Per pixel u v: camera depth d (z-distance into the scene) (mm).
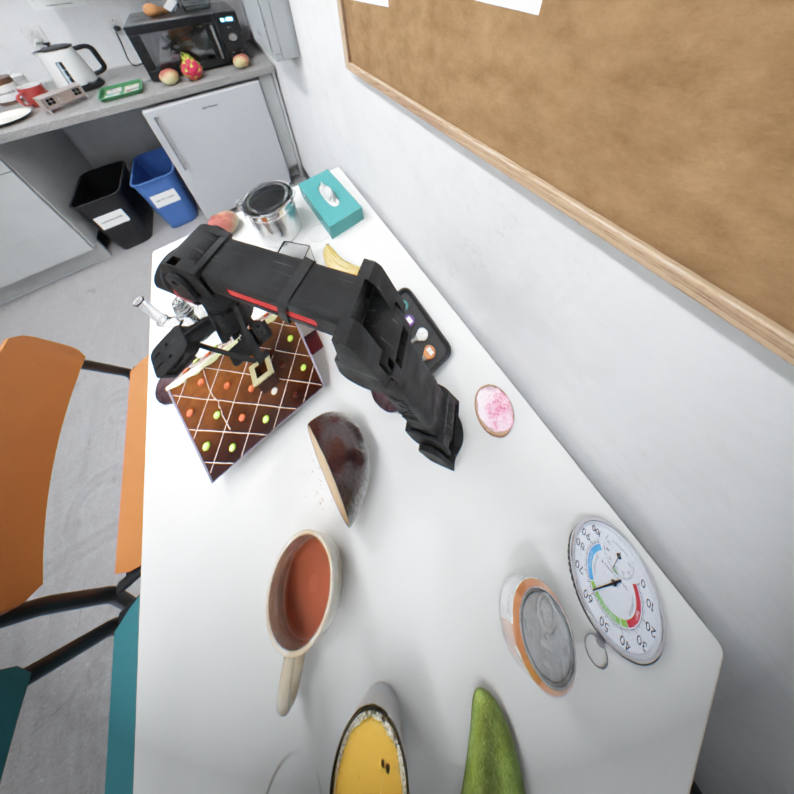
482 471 477
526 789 300
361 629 373
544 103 310
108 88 1425
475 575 400
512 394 553
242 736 326
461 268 622
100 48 1639
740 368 255
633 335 332
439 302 697
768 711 355
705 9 190
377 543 425
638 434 376
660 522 396
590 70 261
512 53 322
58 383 669
